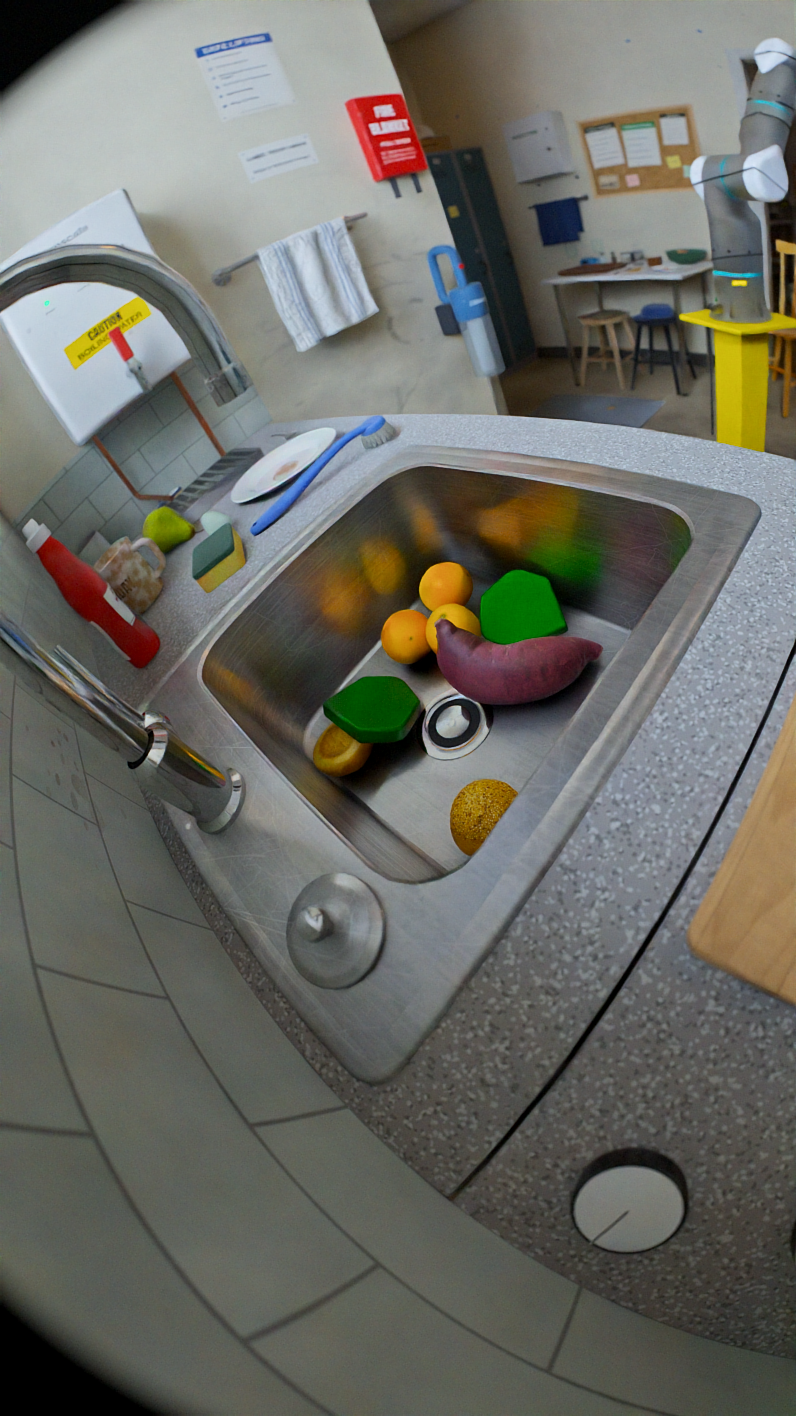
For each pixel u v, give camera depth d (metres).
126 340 0.476
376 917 0.232
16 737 0.196
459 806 0.420
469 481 0.502
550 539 0.499
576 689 0.503
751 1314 0.078
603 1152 0.153
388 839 0.401
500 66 1.183
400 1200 0.129
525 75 1.224
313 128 0.520
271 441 0.806
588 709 0.282
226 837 0.289
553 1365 0.053
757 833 0.201
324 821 0.282
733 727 0.256
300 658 0.527
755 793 0.212
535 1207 0.140
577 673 0.483
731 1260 0.104
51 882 0.142
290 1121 0.140
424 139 1.618
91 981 0.119
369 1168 0.141
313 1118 0.153
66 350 0.393
